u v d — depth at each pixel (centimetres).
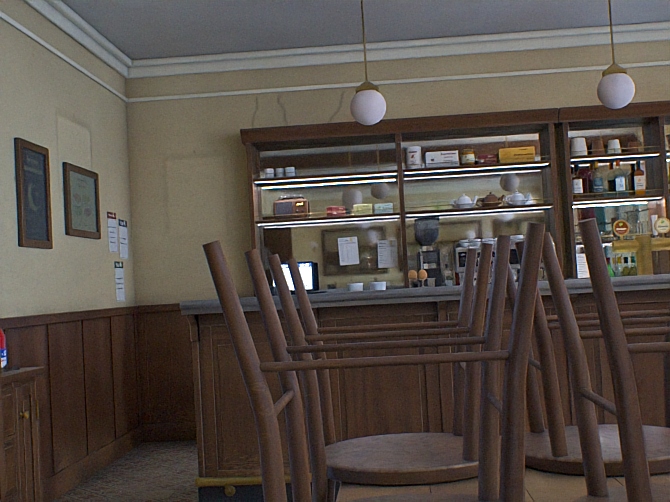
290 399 142.4
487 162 665.7
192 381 693.4
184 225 698.4
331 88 695.1
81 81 602.9
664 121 652.8
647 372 442.5
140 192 701.7
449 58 690.1
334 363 117.3
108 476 569.1
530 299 114.9
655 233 489.8
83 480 558.3
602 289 114.2
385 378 450.7
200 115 700.9
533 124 659.2
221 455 455.2
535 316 174.5
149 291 698.2
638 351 115.2
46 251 524.3
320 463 176.7
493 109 686.4
